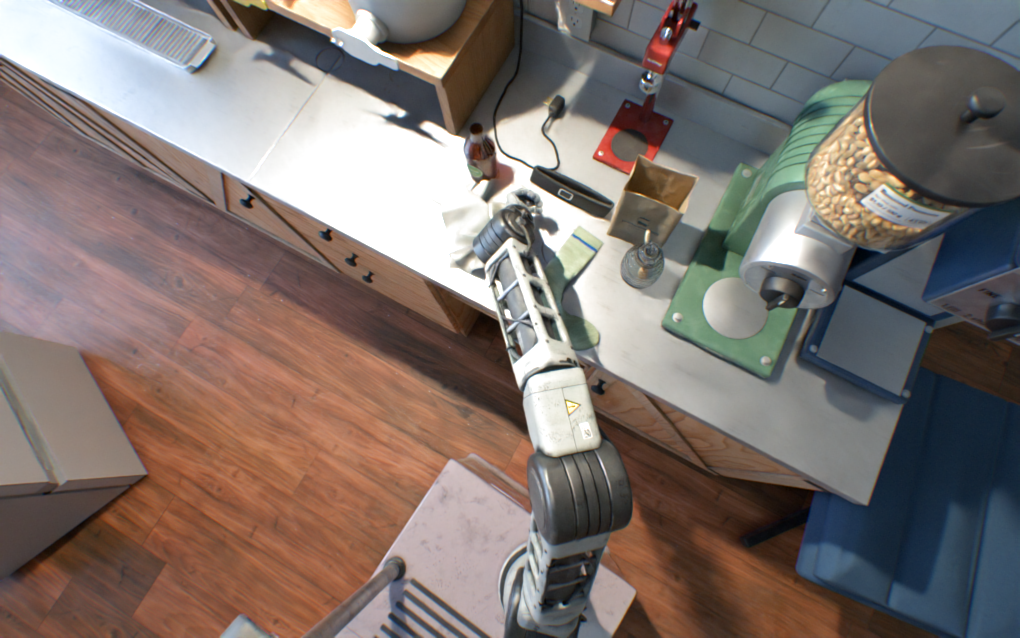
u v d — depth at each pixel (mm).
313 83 1193
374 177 1128
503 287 794
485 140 1003
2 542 1561
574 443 635
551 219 1093
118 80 1208
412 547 1193
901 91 514
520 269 766
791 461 959
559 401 651
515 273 785
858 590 1194
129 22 1226
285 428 1883
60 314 2014
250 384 1927
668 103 1131
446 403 1892
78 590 1761
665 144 1132
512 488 1520
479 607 1159
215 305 2009
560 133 1145
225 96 1190
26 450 1471
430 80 973
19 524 1543
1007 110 503
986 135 496
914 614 1194
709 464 1621
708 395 993
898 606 1197
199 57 1192
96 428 1776
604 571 1171
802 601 1701
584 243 1069
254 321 1989
